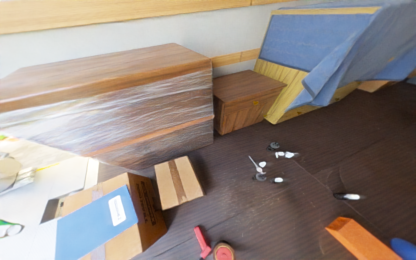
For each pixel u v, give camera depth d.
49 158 2.033
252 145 1.033
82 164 1.024
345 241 0.563
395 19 0.479
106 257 0.434
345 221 0.636
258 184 0.811
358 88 1.507
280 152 0.935
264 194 0.767
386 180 0.772
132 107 0.437
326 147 0.968
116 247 0.451
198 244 0.628
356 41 0.505
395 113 1.171
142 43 0.631
